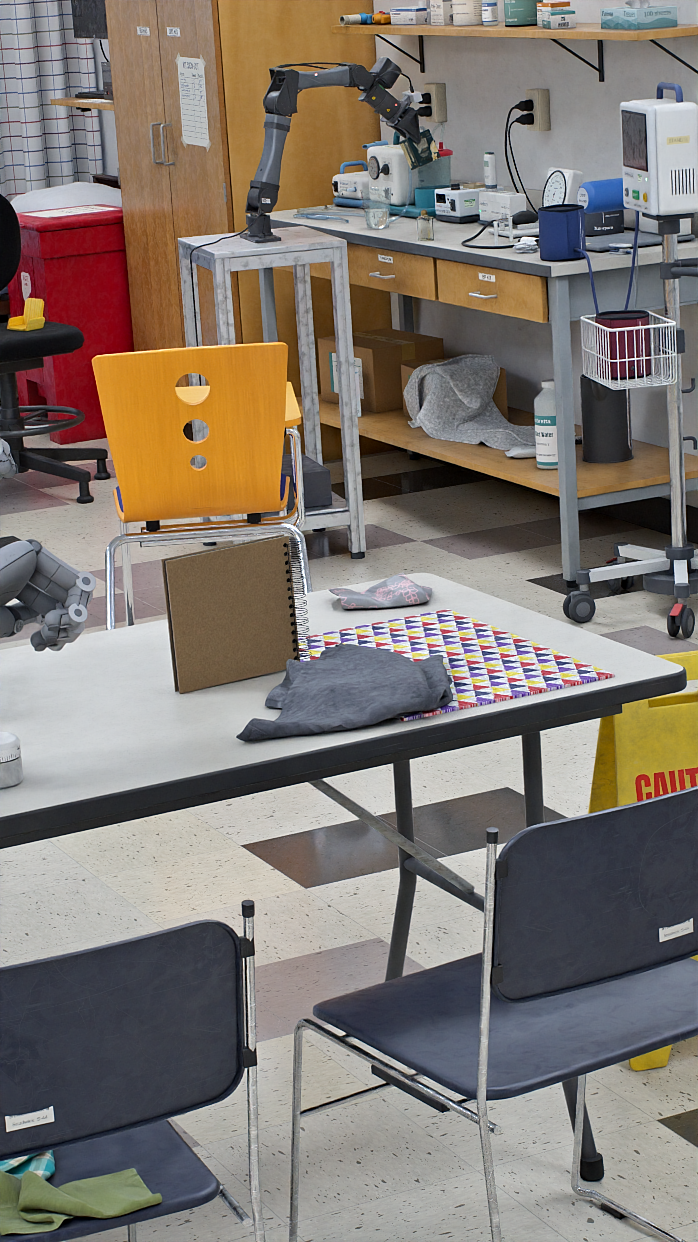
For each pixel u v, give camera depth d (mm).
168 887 5242
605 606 7088
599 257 7149
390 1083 3308
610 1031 3340
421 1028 3379
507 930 3062
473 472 8829
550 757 5879
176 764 3501
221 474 6356
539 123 8038
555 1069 3225
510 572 7510
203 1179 3006
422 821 5523
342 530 8149
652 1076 4271
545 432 7500
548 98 8031
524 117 8036
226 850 5428
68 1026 2768
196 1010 2841
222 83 8756
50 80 11170
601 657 3863
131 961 2776
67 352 8806
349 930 4961
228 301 7498
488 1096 3176
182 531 6476
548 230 7107
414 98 7814
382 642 4000
